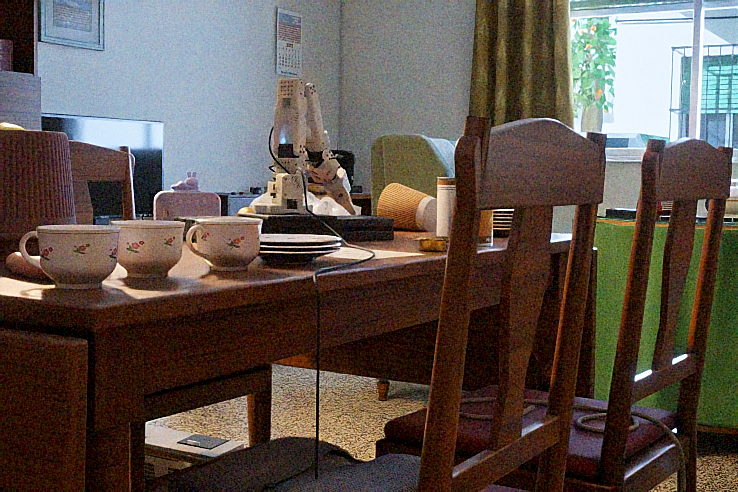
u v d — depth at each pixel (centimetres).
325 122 603.8
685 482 173.7
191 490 120.1
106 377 98.5
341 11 611.9
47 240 102.1
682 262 163.7
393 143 379.0
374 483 123.4
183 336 110.0
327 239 141.0
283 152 187.6
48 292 100.5
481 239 174.4
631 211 356.3
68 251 101.6
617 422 149.7
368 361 246.4
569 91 528.6
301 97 186.6
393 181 379.9
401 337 241.1
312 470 131.6
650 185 144.8
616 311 336.0
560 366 130.0
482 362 230.6
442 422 98.9
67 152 147.5
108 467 99.8
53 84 423.9
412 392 407.1
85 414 91.5
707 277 176.9
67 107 431.1
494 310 228.0
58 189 144.0
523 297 113.1
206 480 121.3
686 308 314.4
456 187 96.3
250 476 122.9
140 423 201.0
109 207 425.0
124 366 100.5
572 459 153.6
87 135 412.4
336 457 140.1
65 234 101.3
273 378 429.7
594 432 167.5
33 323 96.1
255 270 126.1
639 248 146.7
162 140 451.0
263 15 546.1
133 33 462.6
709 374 313.9
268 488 118.7
